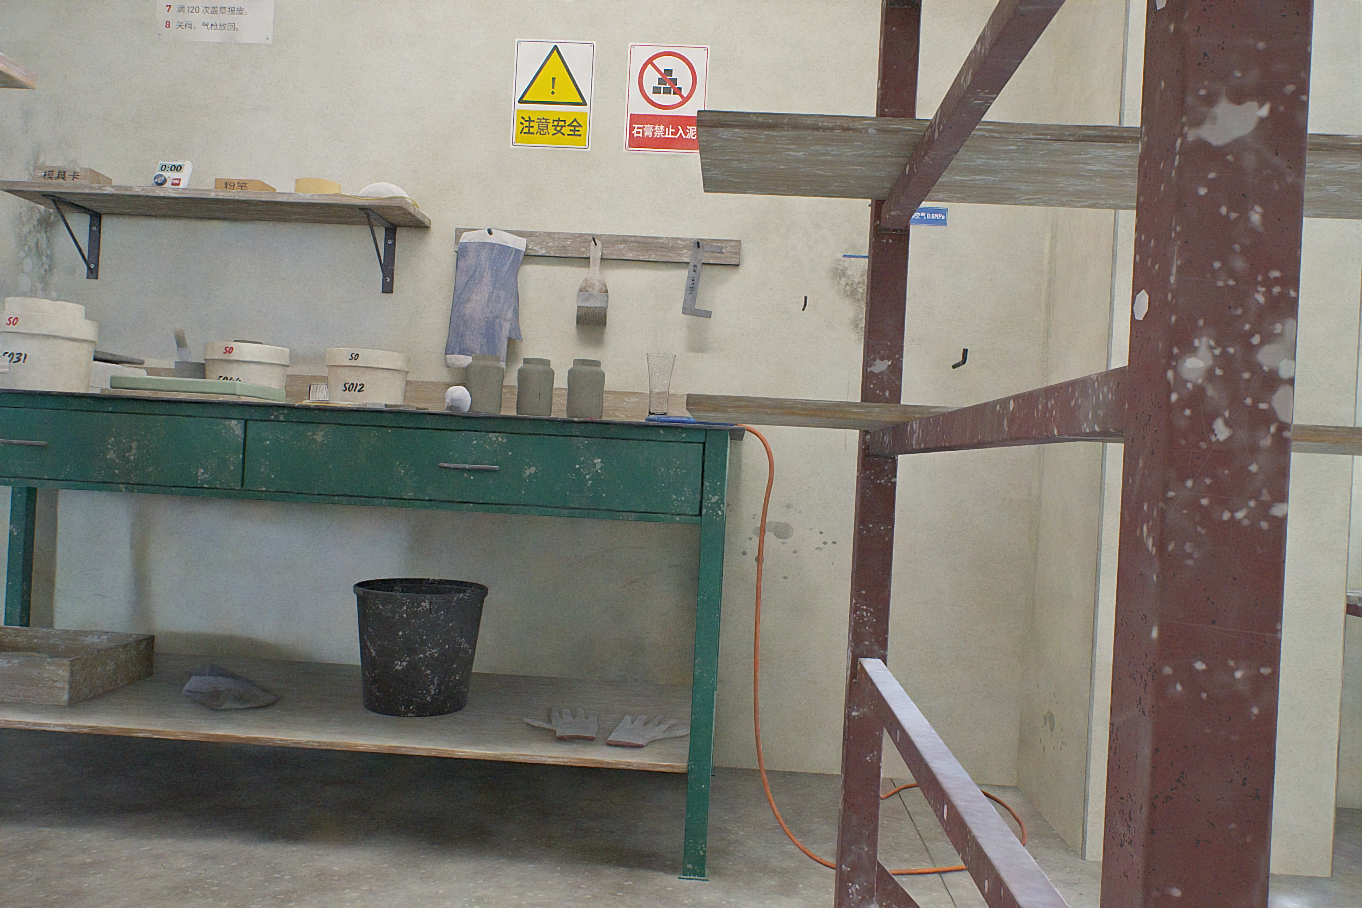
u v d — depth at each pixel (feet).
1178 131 1.118
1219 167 1.105
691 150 8.475
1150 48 1.210
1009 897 1.686
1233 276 1.104
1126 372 1.299
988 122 2.953
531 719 6.877
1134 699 1.156
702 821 6.119
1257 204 1.103
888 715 3.001
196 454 6.266
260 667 8.145
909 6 3.752
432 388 8.471
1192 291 1.106
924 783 2.427
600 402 7.755
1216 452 1.103
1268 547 1.100
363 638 6.949
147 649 7.582
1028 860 1.826
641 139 8.493
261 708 6.892
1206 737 1.102
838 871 3.787
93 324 6.765
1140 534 1.164
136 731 6.271
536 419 6.101
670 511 6.139
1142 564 1.153
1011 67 2.234
